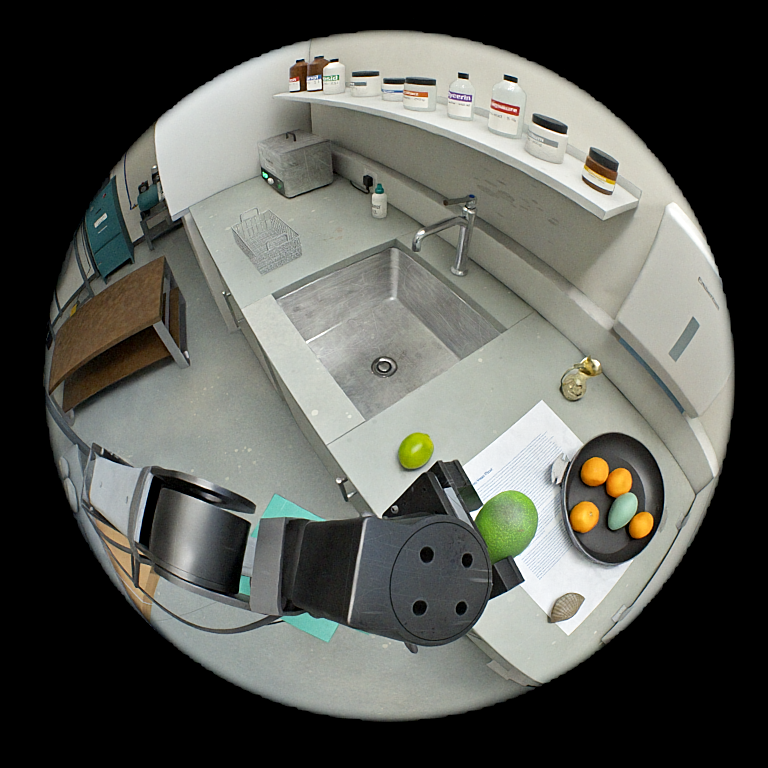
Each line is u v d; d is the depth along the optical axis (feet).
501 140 1.760
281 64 2.974
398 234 3.359
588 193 1.404
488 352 2.548
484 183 2.692
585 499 1.896
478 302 2.835
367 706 2.864
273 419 5.493
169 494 0.485
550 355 2.546
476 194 2.849
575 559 1.694
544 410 2.277
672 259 1.280
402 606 0.361
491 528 0.954
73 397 4.929
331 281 3.228
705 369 1.325
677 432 1.919
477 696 2.904
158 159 3.109
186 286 7.350
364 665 3.401
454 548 0.440
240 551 0.516
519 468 2.051
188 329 6.572
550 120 1.400
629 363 2.170
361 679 3.243
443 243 3.288
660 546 1.617
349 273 3.297
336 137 4.057
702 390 1.393
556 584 1.616
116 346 5.673
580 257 2.311
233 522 0.513
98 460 0.790
